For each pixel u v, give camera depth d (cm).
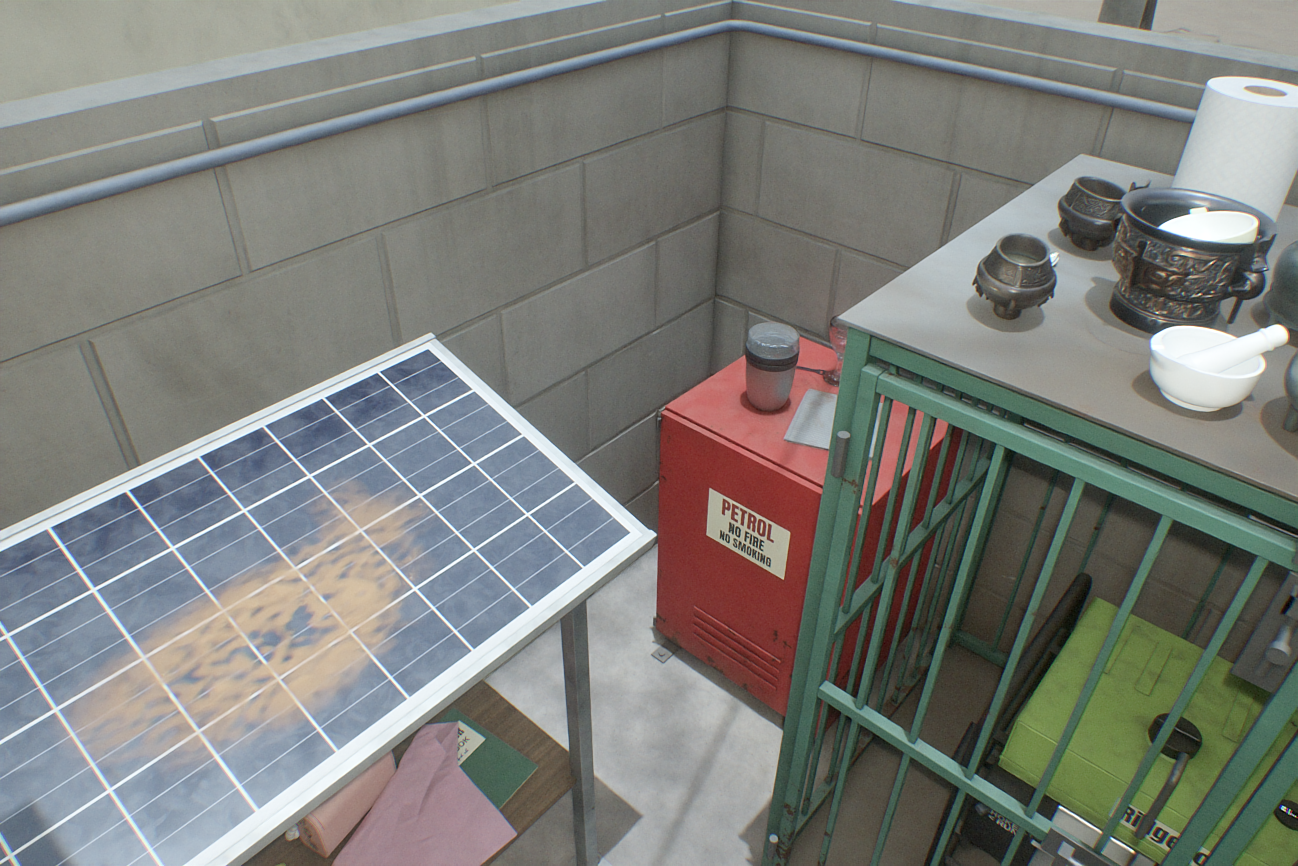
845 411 110.1
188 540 115.8
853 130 182.7
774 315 218.2
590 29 161.5
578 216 177.9
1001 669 213.4
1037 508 192.3
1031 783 149.3
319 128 126.6
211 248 124.1
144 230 116.2
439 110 143.5
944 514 163.1
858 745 190.0
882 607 118.4
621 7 165.0
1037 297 98.6
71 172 106.9
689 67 185.5
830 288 203.8
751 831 185.7
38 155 103.9
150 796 94.4
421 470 132.0
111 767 95.4
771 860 169.9
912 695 207.0
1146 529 177.3
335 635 111.5
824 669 132.6
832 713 198.5
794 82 186.9
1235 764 92.6
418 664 111.5
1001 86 159.3
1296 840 128.5
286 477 125.9
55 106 106.5
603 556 128.9
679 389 232.4
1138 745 141.7
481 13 151.0
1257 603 168.5
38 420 115.2
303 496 124.4
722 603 199.7
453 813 150.6
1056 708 147.5
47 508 120.5
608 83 169.8
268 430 130.7
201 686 103.5
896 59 167.5
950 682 210.2
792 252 206.4
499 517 129.4
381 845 146.1
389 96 135.6
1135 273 98.8
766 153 199.3
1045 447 91.8
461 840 147.2
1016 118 160.0
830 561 120.5
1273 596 165.8
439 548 123.6
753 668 202.6
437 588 119.3
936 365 99.0
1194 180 106.2
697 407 185.9
